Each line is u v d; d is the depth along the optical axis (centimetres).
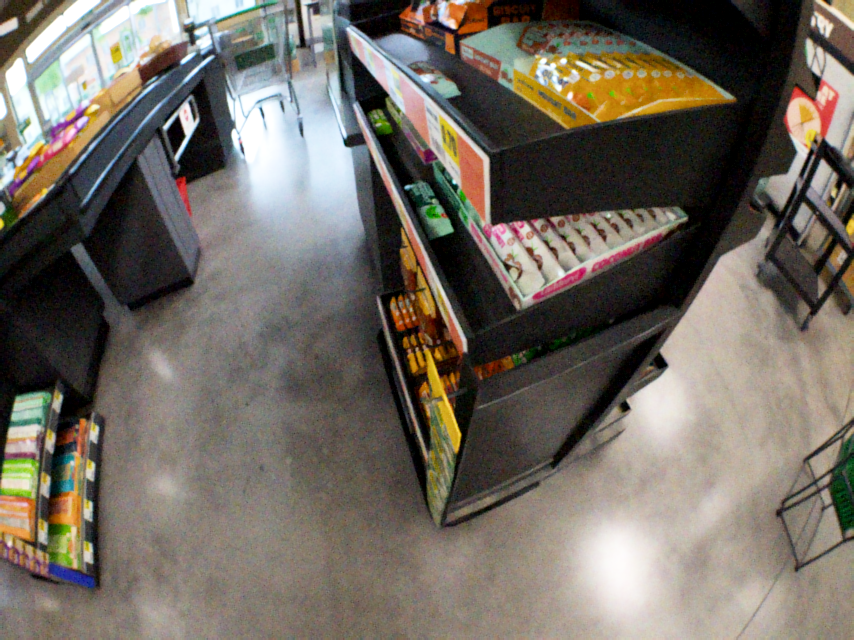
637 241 33.5
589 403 60.2
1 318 50.0
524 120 26.5
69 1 179.0
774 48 13.9
